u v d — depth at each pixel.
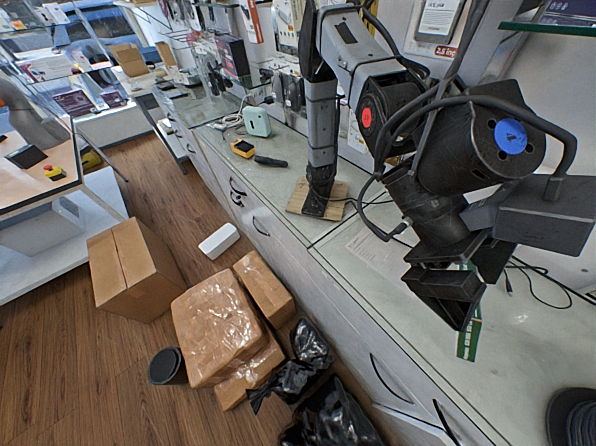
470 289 0.183
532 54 0.357
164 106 1.450
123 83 1.965
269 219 0.769
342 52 0.262
